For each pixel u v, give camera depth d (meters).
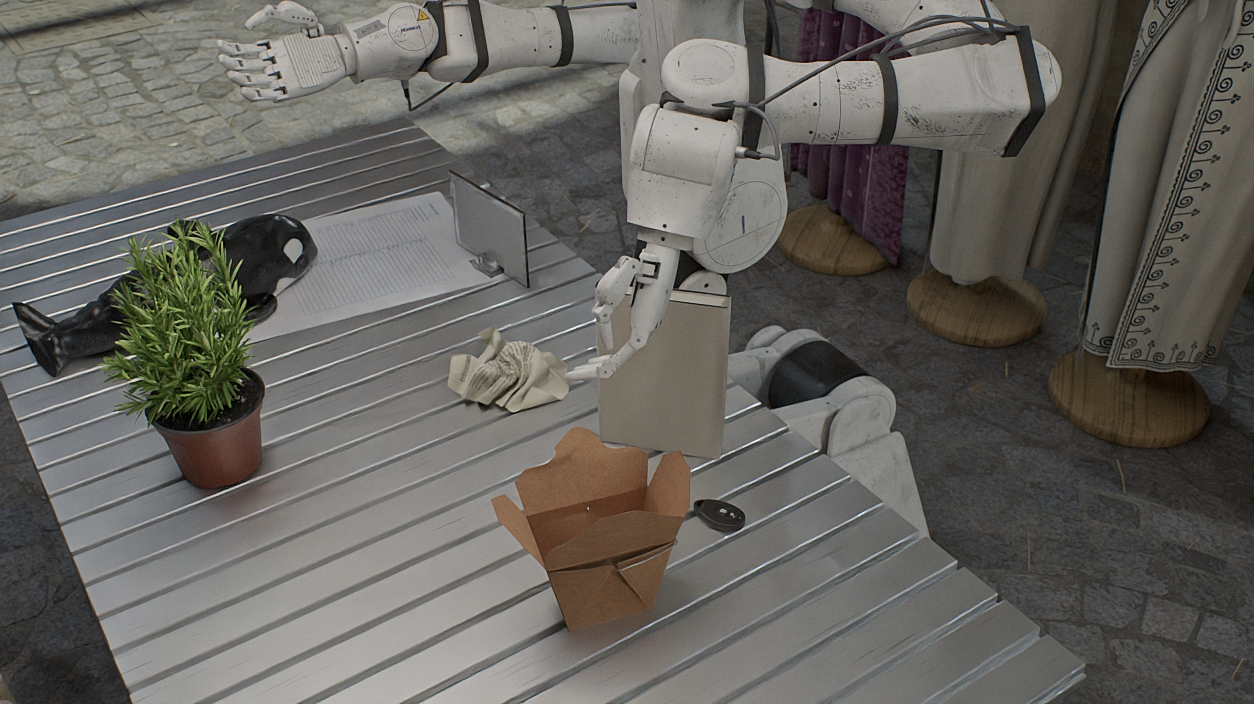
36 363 1.584
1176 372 2.667
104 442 1.450
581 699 1.134
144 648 1.191
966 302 2.897
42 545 2.334
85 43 4.464
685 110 1.151
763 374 2.055
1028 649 1.180
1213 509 2.385
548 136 3.797
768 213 1.628
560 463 1.200
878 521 1.326
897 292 3.042
